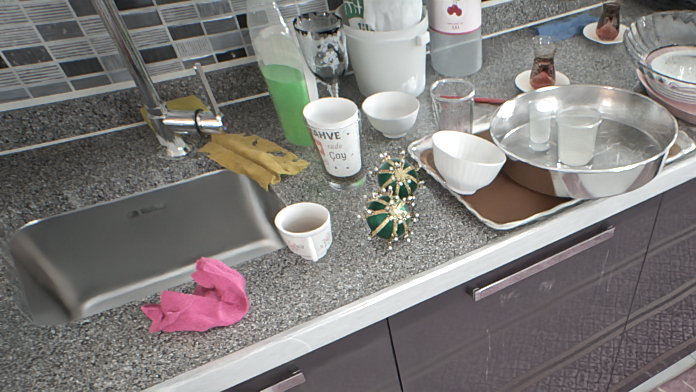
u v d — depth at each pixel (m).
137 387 0.653
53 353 0.683
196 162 0.956
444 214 0.872
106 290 1.013
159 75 0.998
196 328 0.697
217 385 0.688
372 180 0.925
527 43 1.268
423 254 0.811
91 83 0.956
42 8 0.873
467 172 0.831
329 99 0.855
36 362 0.674
